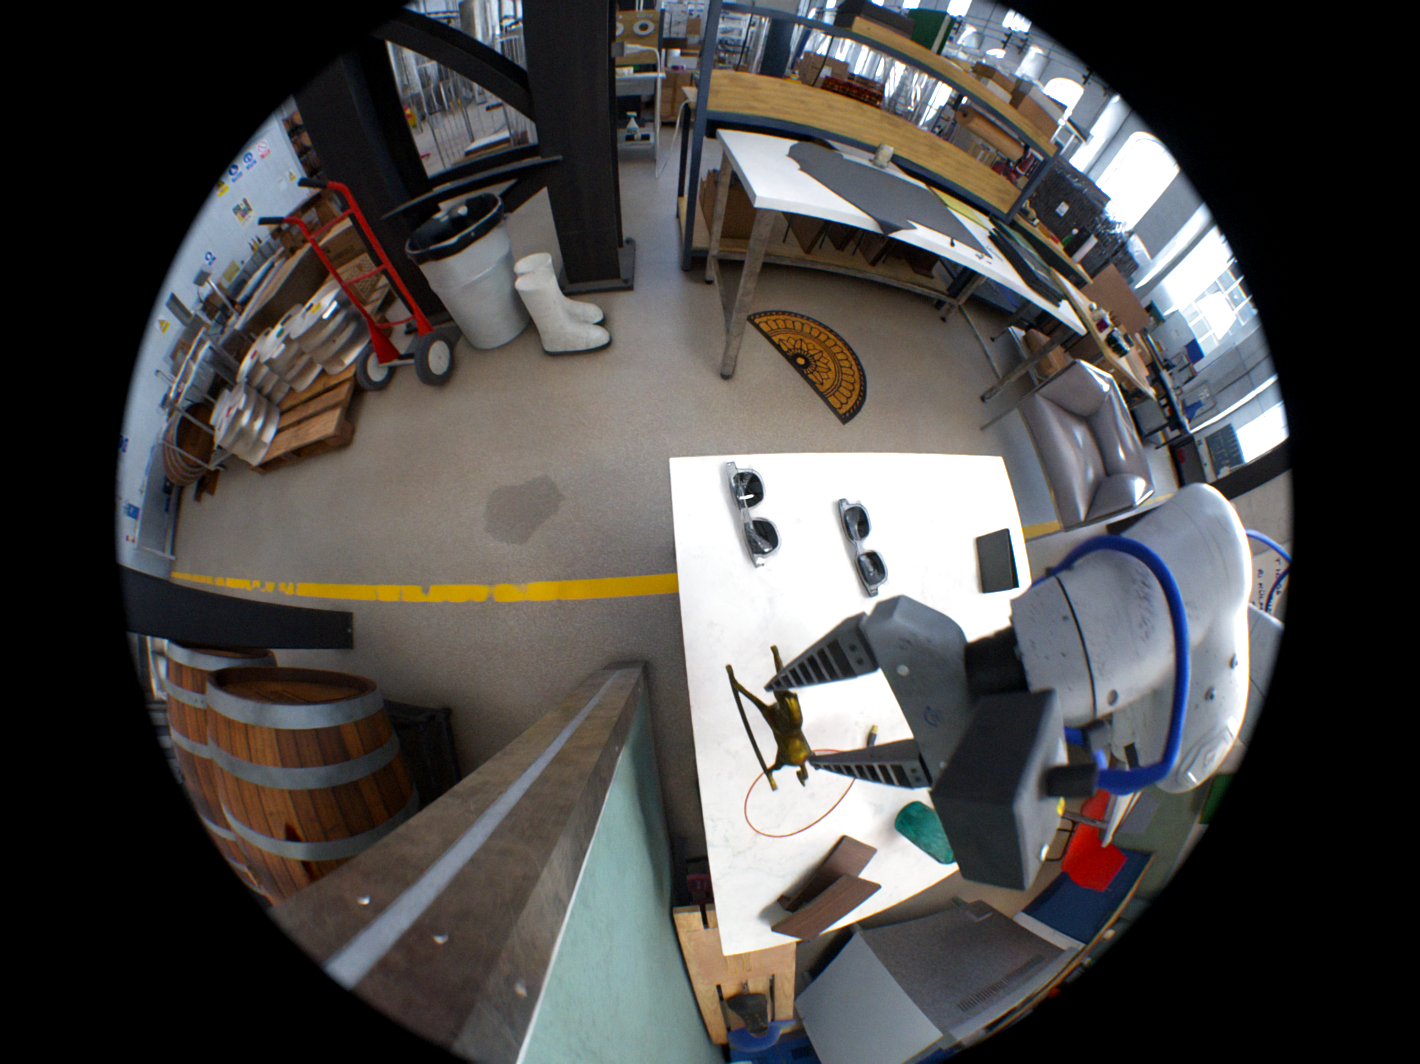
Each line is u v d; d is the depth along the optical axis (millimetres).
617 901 213
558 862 141
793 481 483
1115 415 875
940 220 706
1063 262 1067
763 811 357
